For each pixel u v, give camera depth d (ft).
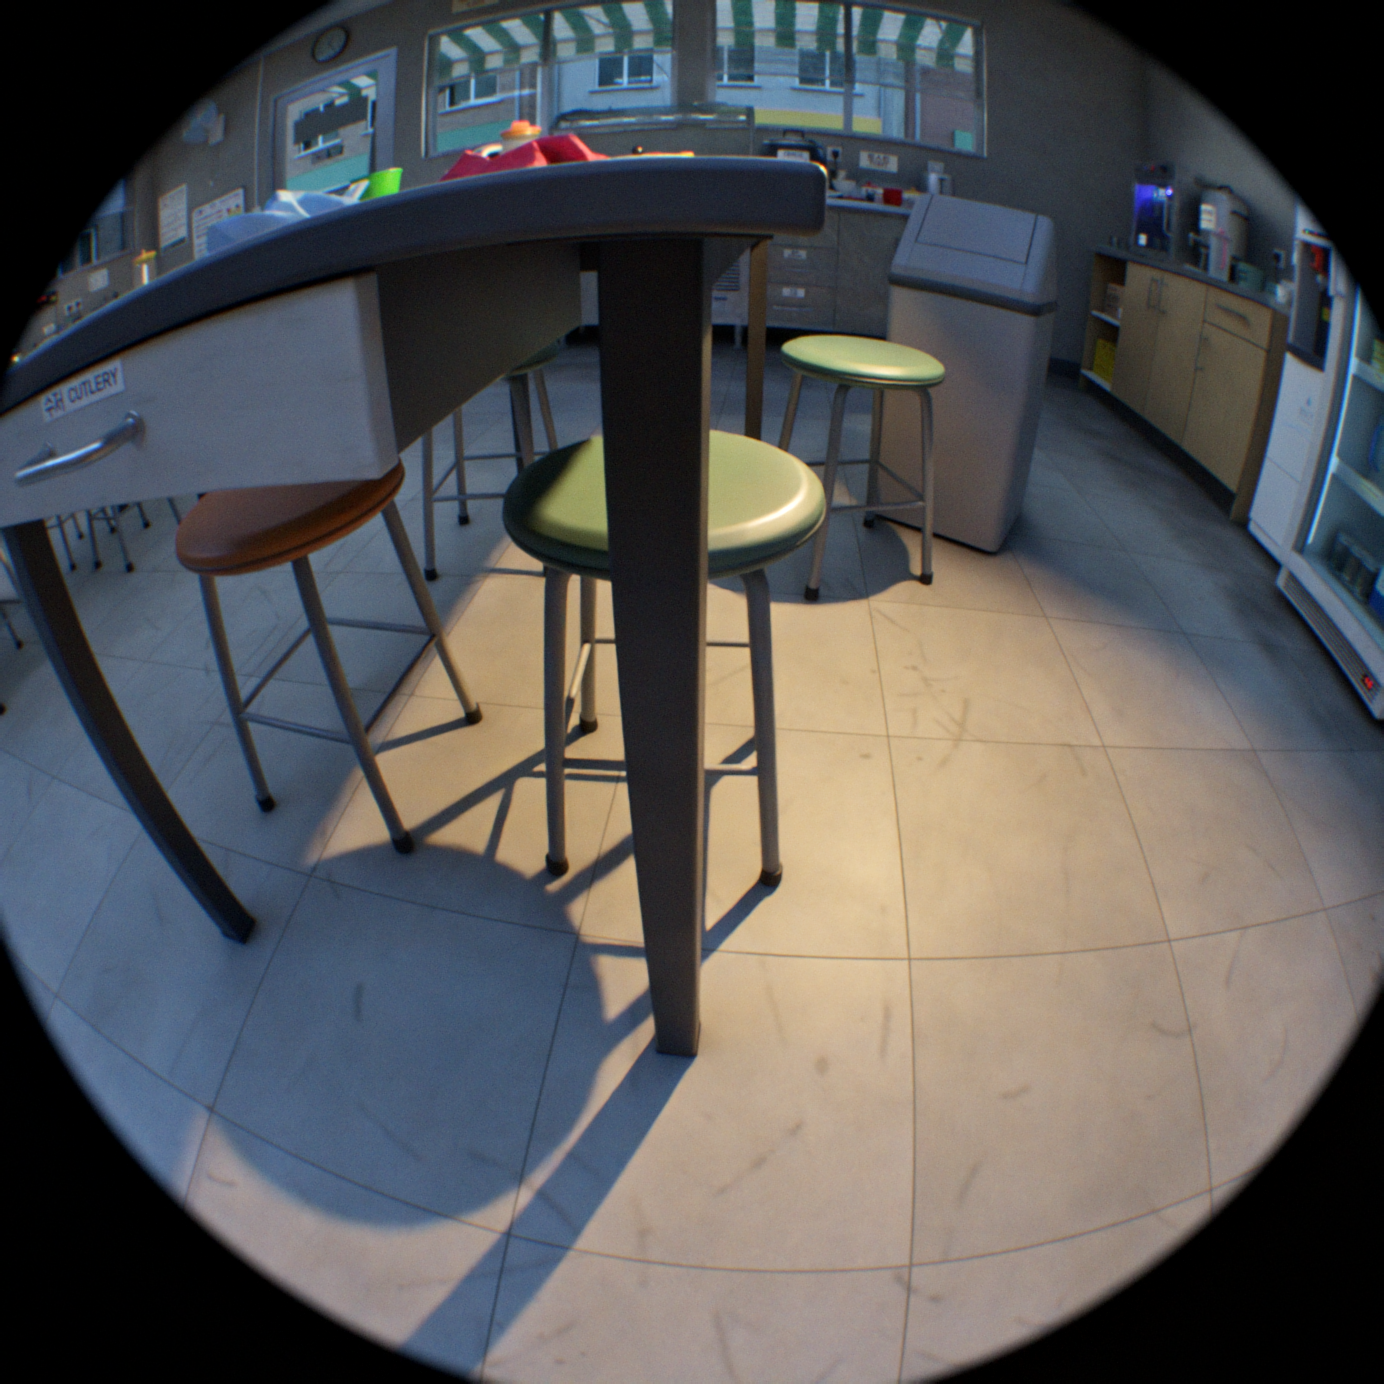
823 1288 1.420
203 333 0.665
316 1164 1.623
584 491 2.151
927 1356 1.119
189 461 0.788
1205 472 7.110
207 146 9.086
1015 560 5.124
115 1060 1.652
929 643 4.199
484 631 4.250
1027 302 3.912
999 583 4.822
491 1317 1.266
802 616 4.411
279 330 0.670
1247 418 5.690
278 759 3.278
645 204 0.566
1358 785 2.955
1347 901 2.278
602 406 0.898
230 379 0.710
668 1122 1.971
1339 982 1.904
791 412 4.578
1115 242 8.531
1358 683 3.622
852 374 3.732
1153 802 3.077
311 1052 2.011
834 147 9.669
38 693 3.568
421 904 2.656
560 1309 1.335
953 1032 2.213
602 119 8.606
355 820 2.994
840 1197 1.713
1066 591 4.776
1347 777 3.031
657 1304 1.382
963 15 7.280
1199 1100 1.718
